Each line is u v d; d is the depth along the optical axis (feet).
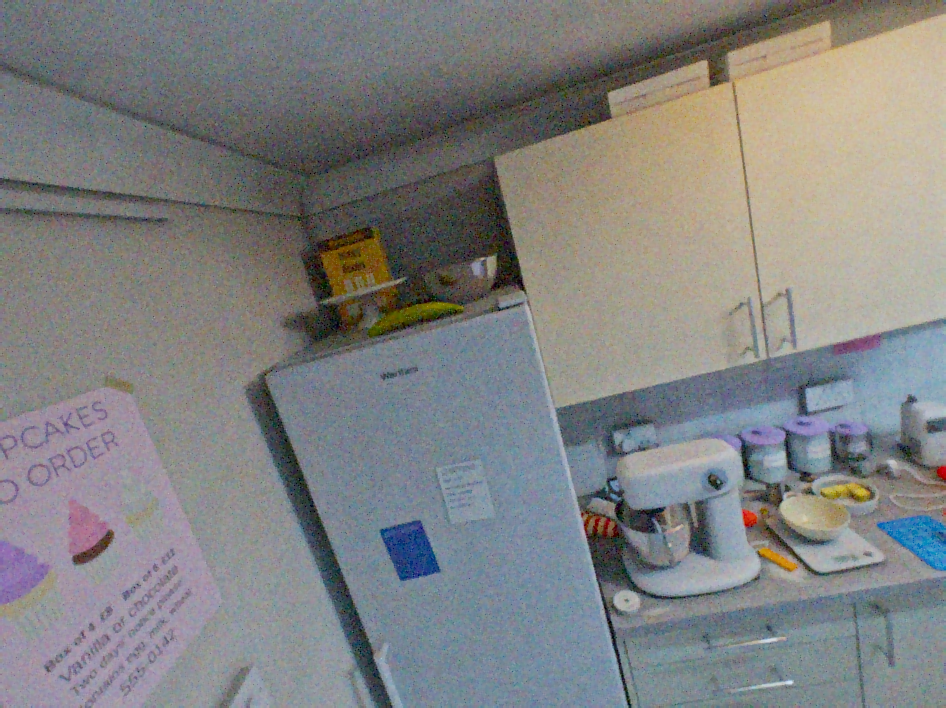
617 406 5.256
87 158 2.322
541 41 2.948
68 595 1.784
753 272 3.802
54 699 1.653
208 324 3.018
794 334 3.765
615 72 4.112
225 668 2.445
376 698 3.950
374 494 3.293
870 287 3.764
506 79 3.470
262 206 4.107
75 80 1.942
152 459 2.321
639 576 4.014
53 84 1.925
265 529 3.061
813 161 3.562
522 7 2.430
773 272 3.791
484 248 4.942
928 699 3.809
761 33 4.072
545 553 3.312
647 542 3.808
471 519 3.279
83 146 2.280
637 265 3.857
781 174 3.602
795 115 3.492
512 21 2.556
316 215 4.986
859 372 4.956
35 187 2.078
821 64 3.396
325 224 5.003
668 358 4.037
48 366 1.934
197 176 3.180
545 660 3.554
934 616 3.609
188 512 2.465
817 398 4.951
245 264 3.645
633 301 3.935
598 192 3.735
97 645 1.842
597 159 3.673
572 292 3.954
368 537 3.389
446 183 4.802
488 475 3.187
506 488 3.202
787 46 3.577
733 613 3.587
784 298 3.836
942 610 3.591
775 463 4.771
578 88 4.198
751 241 3.742
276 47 2.133
